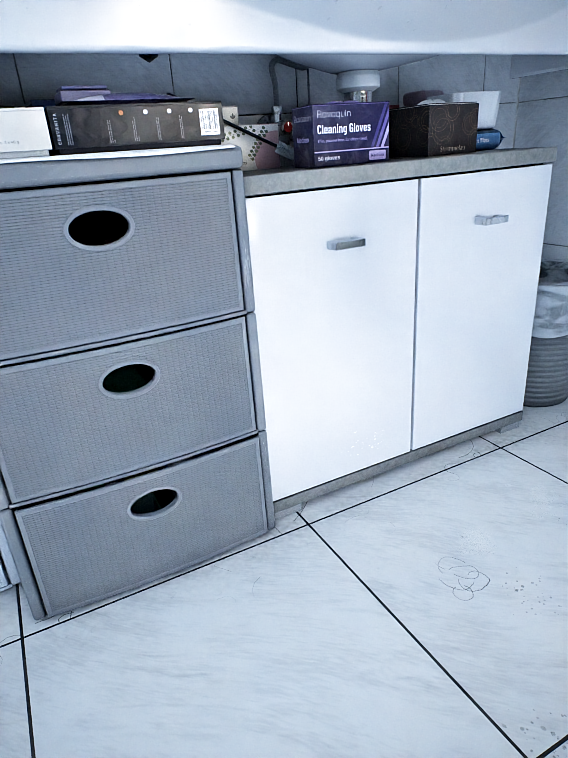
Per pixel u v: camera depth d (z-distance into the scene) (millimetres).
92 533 748
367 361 929
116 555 776
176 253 680
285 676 671
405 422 1021
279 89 1062
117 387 770
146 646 726
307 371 877
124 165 615
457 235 930
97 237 974
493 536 877
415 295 938
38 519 710
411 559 842
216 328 742
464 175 894
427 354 989
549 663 663
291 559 860
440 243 918
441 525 911
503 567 813
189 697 654
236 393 793
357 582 806
